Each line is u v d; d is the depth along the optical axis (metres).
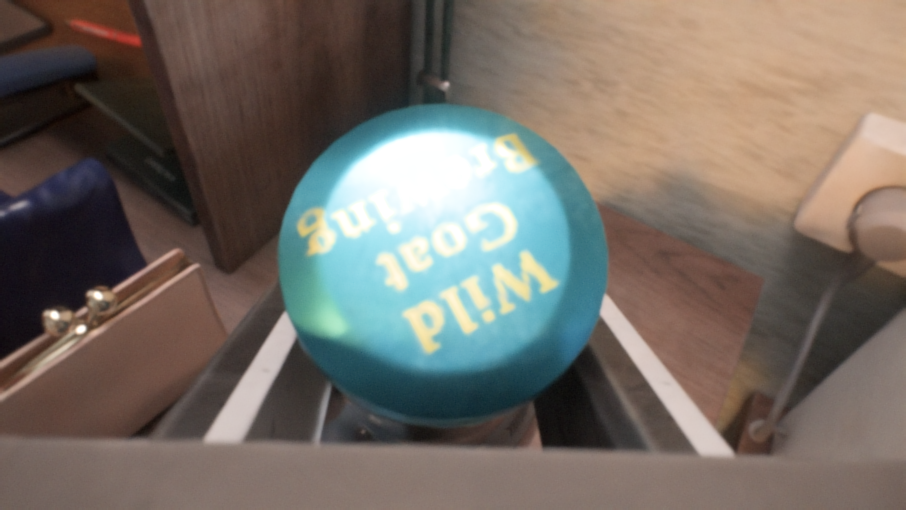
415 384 0.058
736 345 0.453
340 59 0.453
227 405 0.057
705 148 0.471
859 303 0.487
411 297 0.060
